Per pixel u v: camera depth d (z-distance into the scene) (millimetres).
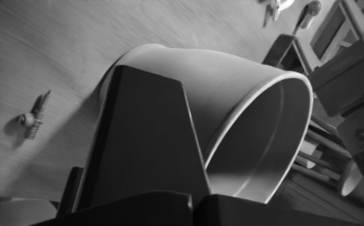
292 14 660
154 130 98
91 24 389
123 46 430
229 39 565
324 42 2588
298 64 729
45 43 364
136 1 417
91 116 441
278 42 653
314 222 50
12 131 380
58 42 373
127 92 103
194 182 92
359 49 501
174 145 97
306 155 2329
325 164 2249
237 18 556
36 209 726
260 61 654
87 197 79
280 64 704
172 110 106
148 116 100
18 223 687
